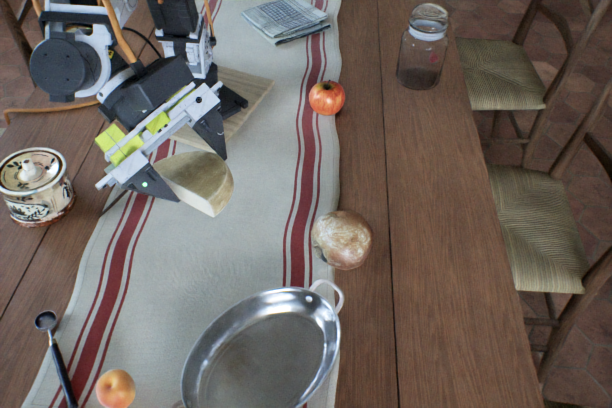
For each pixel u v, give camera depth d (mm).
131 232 941
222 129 727
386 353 788
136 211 976
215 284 868
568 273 1269
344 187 1027
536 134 1828
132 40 1394
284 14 1457
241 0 1553
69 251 913
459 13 3080
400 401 738
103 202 993
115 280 871
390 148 1107
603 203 2043
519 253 1303
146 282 869
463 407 734
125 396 701
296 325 814
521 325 823
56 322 804
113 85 675
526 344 800
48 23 639
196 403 726
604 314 1704
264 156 1084
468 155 1094
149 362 773
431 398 742
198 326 815
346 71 1304
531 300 1738
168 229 948
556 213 1398
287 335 803
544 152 2244
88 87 643
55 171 933
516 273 1267
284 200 999
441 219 972
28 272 882
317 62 1327
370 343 799
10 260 898
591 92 2550
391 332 812
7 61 2684
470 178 1047
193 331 809
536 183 1475
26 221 938
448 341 802
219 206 667
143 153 695
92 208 982
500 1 3190
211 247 921
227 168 699
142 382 752
